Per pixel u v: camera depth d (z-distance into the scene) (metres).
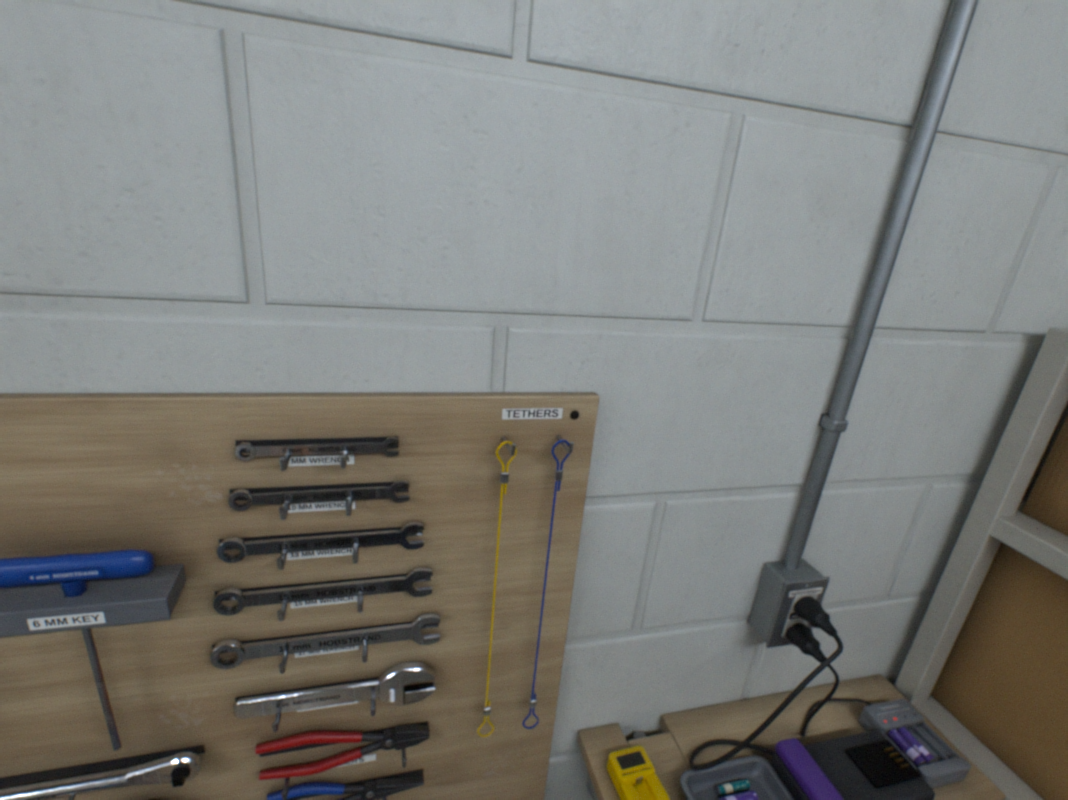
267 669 0.582
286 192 0.438
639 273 0.545
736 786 0.705
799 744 0.719
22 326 0.424
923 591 0.884
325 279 0.470
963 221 0.627
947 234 0.628
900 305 0.648
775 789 0.709
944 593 0.833
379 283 0.483
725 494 0.692
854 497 0.752
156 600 0.468
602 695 0.764
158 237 0.427
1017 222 0.648
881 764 0.720
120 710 0.553
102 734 0.557
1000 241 0.652
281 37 0.405
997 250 0.656
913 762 0.753
